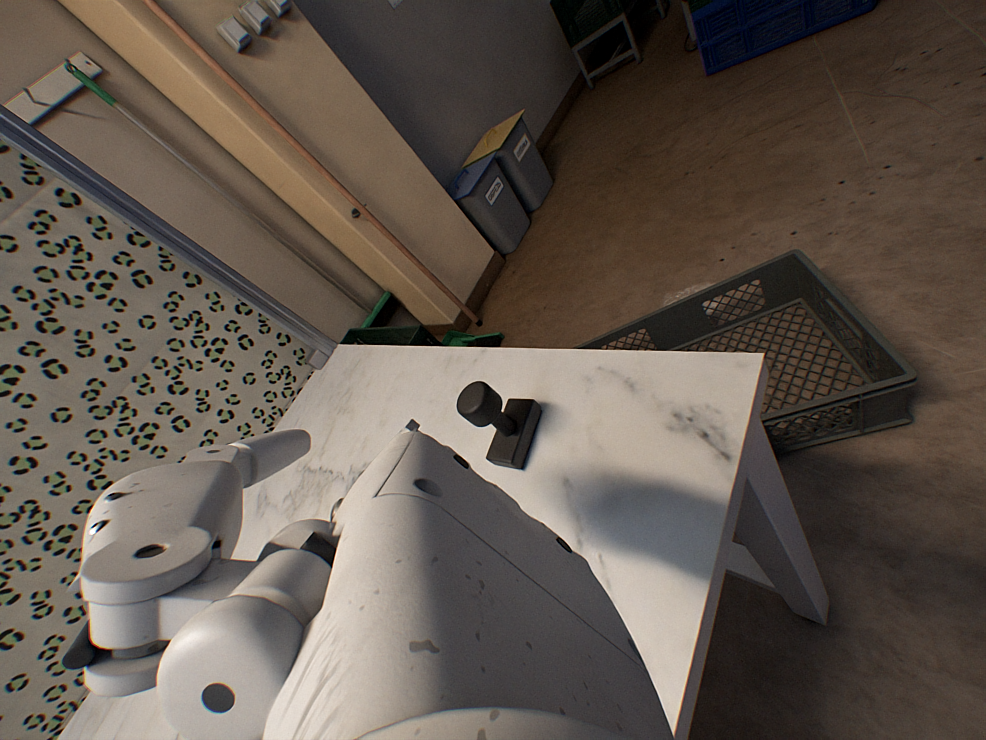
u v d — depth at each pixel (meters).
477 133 2.310
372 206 1.607
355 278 1.862
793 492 0.789
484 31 2.299
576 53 2.653
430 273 1.711
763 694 0.660
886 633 0.616
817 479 0.777
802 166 1.240
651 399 0.260
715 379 0.240
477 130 2.308
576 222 1.908
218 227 1.488
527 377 0.350
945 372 0.747
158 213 1.369
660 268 1.376
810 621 0.674
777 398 0.898
